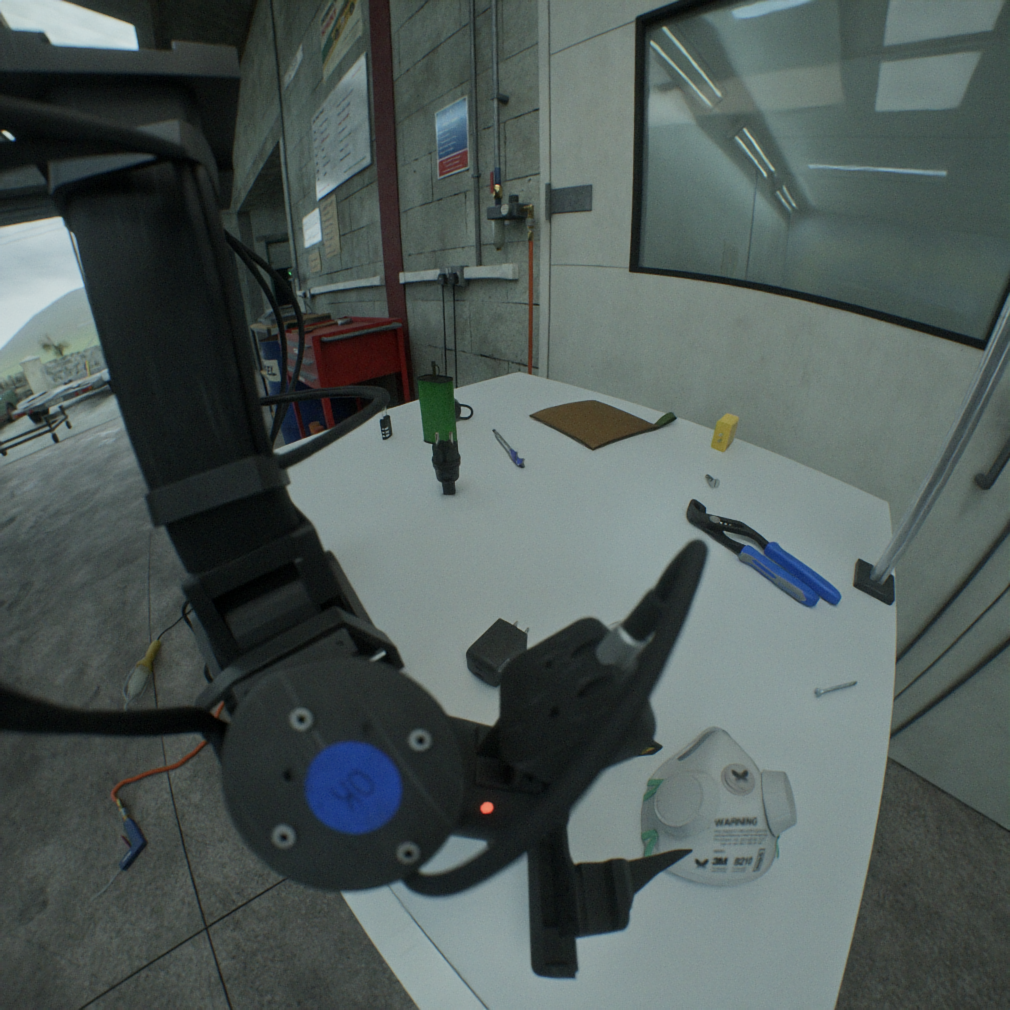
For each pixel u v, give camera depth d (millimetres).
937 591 573
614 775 240
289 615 140
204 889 562
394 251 1635
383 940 147
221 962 443
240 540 127
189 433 108
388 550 464
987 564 472
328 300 2468
